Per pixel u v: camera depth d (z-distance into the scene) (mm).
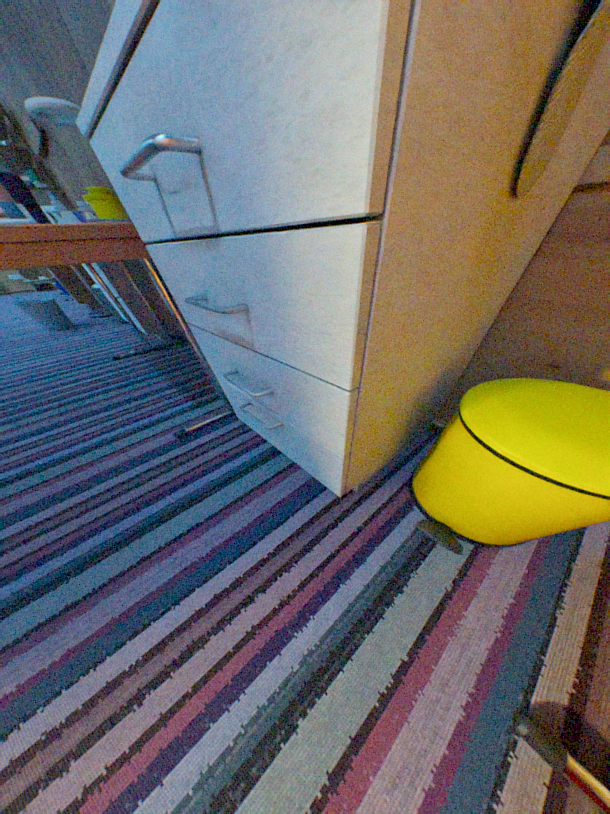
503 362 545
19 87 1474
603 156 306
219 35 135
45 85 1228
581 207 346
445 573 488
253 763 323
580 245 367
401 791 301
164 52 165
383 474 696
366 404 315
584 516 316
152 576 513
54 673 402
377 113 111
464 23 110
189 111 181
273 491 670
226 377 478
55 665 410
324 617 442
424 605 448
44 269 4707
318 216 161
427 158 142
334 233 161
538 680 367
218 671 393
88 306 3038
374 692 367
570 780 289
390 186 138
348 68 107
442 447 461
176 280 423
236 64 138
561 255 387
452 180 166
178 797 306
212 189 216
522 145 194
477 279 301
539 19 134
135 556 548
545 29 141
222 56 141
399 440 605
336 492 560
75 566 538
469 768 311
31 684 393
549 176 258
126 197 353
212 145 186
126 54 189
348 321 202
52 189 2215
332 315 210
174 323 1775
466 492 419
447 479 453
